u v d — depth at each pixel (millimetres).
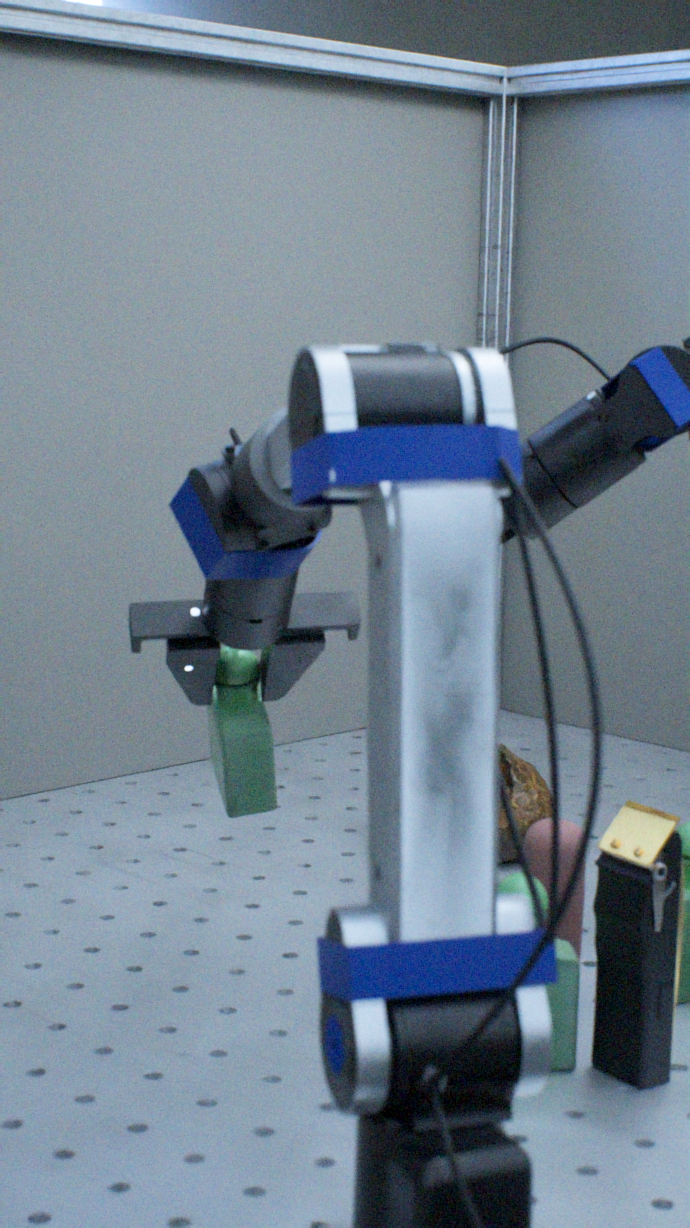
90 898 1443
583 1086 1115
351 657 2008
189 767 1851
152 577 1805
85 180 1691
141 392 1766
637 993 1106
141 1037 1175
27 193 1651
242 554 1091
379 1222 830
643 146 1926
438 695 809
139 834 1618
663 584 1961
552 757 824
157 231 1755
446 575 805
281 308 1874
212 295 1811
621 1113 1079
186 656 1209
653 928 1096
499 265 2046
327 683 1988
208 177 1788
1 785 1714
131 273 1740
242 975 1286
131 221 1732
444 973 818
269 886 1482
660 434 1167
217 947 1341
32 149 1648
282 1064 1138
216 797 1742
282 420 977
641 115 1924
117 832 1622
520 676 2119
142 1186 979
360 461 813
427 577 803
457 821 818
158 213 1753
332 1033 832
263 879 1509
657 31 2617
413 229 1988
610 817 1702
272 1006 1231
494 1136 823
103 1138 1033
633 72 1898
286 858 1557
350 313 1941
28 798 1725
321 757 1903
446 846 817
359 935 817
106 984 1264
